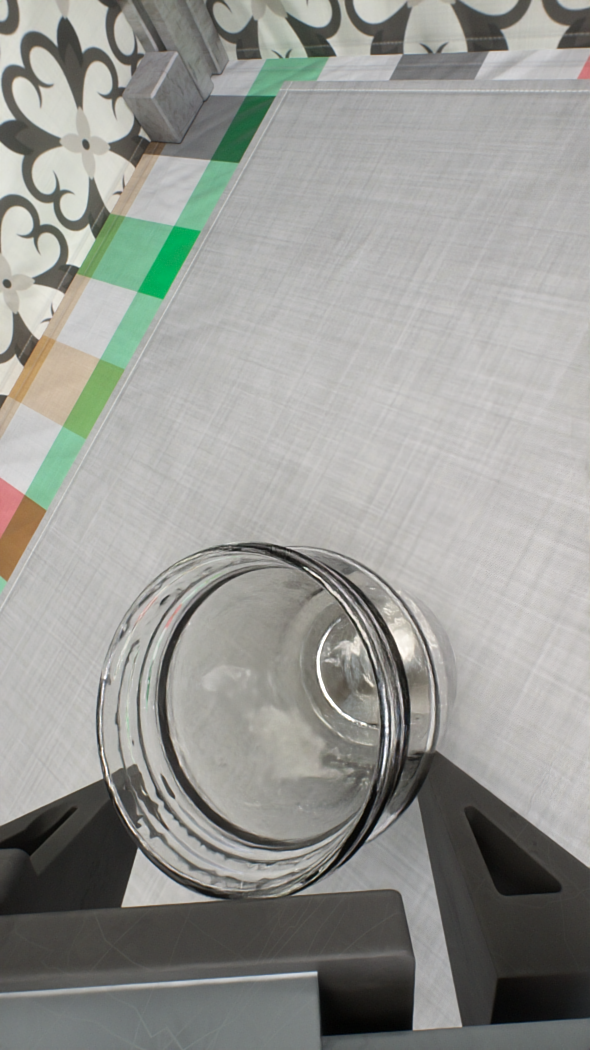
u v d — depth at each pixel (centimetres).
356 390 25.0
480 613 20.2
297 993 5.3
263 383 27.4
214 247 31.7
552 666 18.7
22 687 29.0
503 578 20.1
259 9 31.3
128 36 33.1
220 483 26.9
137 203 36.2
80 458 31.8
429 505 22.1
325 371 26.0
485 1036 5.3
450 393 23.0
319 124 30.6
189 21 33.0
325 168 29.5
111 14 31.8
